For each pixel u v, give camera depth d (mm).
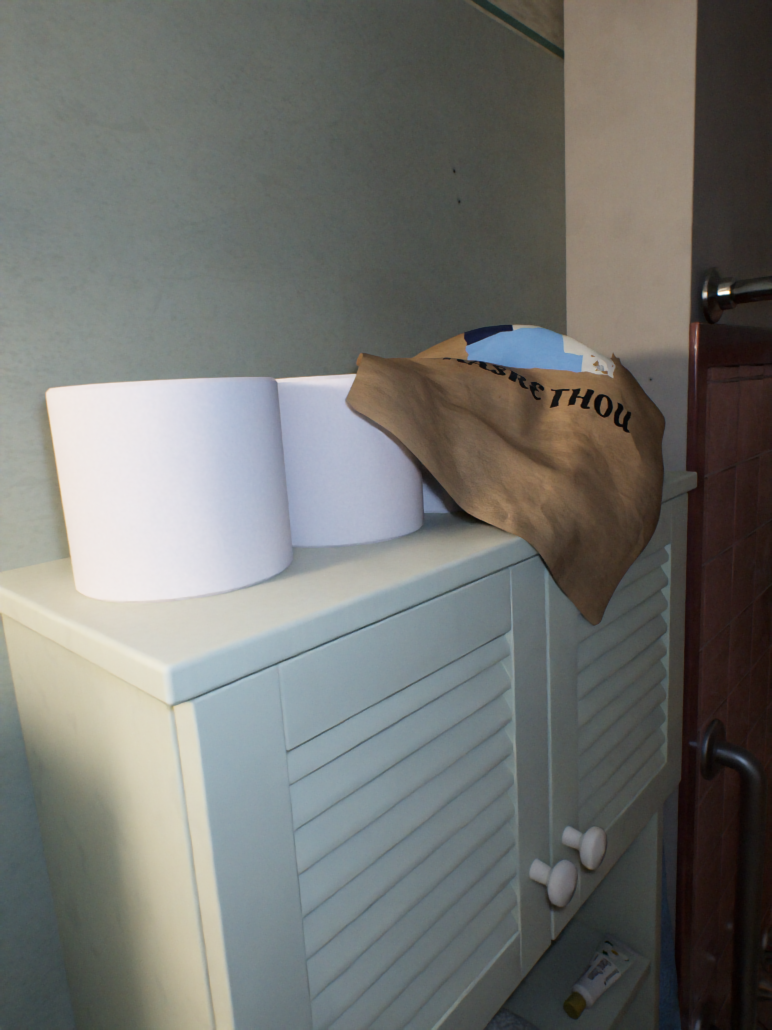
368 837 330
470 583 368
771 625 1095
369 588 307
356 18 543
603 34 743
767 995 1185
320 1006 314
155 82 426
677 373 753
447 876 387
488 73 676
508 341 519
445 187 642
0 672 388
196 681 239
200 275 461
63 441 302
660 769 614
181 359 455
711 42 713
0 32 361
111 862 332
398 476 401
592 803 521
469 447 412
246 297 489
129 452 290
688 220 717
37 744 383
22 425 386
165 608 296
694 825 878
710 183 746
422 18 600
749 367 885
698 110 702
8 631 383
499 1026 595
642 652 577
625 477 477
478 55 662
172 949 297
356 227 563
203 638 256
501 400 459
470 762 391
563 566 427
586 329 817
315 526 390
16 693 394
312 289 534
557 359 500
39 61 376
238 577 316
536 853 449
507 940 434
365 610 300
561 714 459
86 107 397
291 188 510
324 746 299
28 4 370
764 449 973
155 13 422
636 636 561
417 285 625
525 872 440
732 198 803
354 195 558
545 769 448
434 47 614
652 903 690
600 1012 649
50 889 420
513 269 738
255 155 485
